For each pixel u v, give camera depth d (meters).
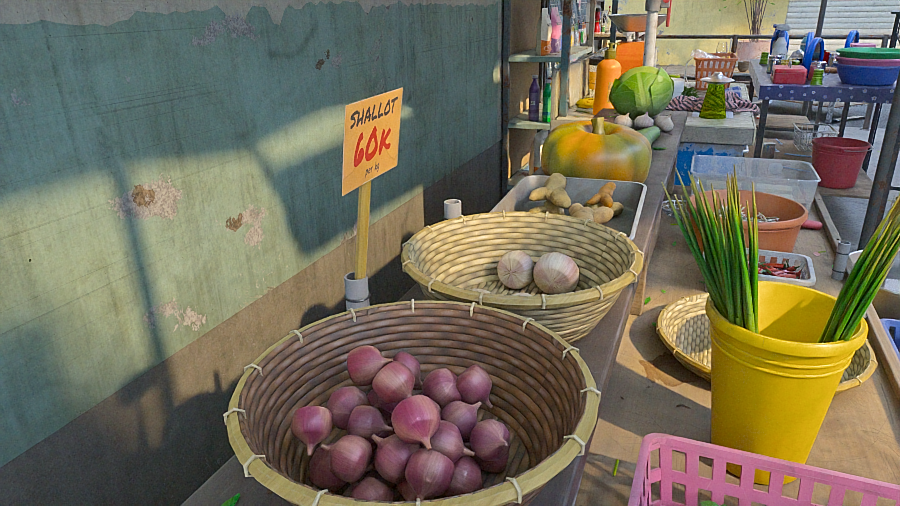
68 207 1.179
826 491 0.714
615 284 0.550
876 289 0.584
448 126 2.864
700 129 1.945
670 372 0.946
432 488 0.370
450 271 0.704
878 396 0.880
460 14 2.838
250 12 1.572
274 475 0.335
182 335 1.488
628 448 0.789
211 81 1.477
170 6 1.343
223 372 1.640
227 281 1.611
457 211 0.780
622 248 0.649
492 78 3.355
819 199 1.661
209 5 1.444
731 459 0.655
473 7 2.976
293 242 1.857
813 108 6.877
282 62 1.711
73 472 1.258
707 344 1.012
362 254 0.561
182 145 1.418
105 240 1.262
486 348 0.509
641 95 1.623
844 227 3.385
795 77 3.033
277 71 1.696
